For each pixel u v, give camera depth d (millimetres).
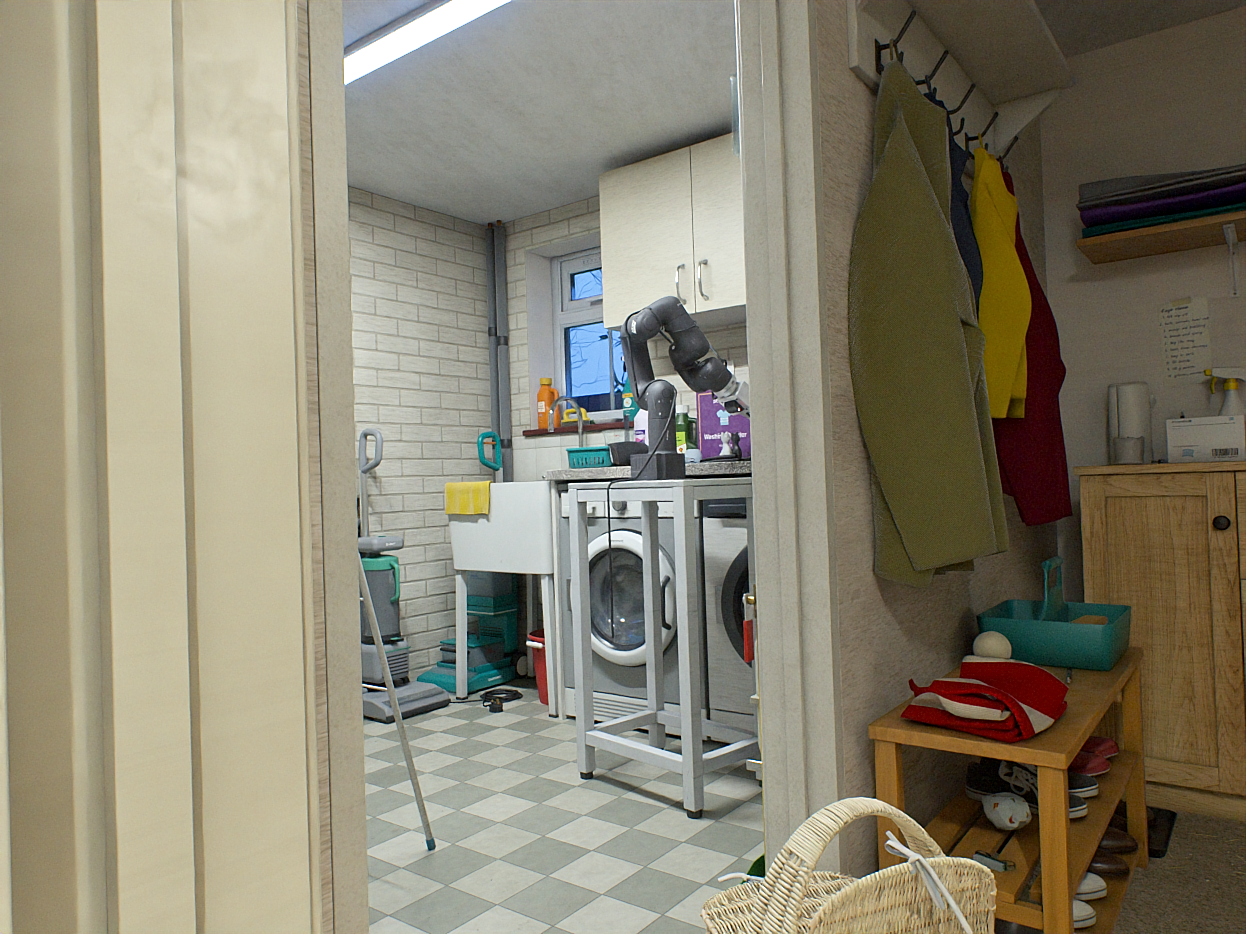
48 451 355
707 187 3031
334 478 631
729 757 2249
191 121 407
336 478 633
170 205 386
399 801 2349
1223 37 2384
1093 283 2582
